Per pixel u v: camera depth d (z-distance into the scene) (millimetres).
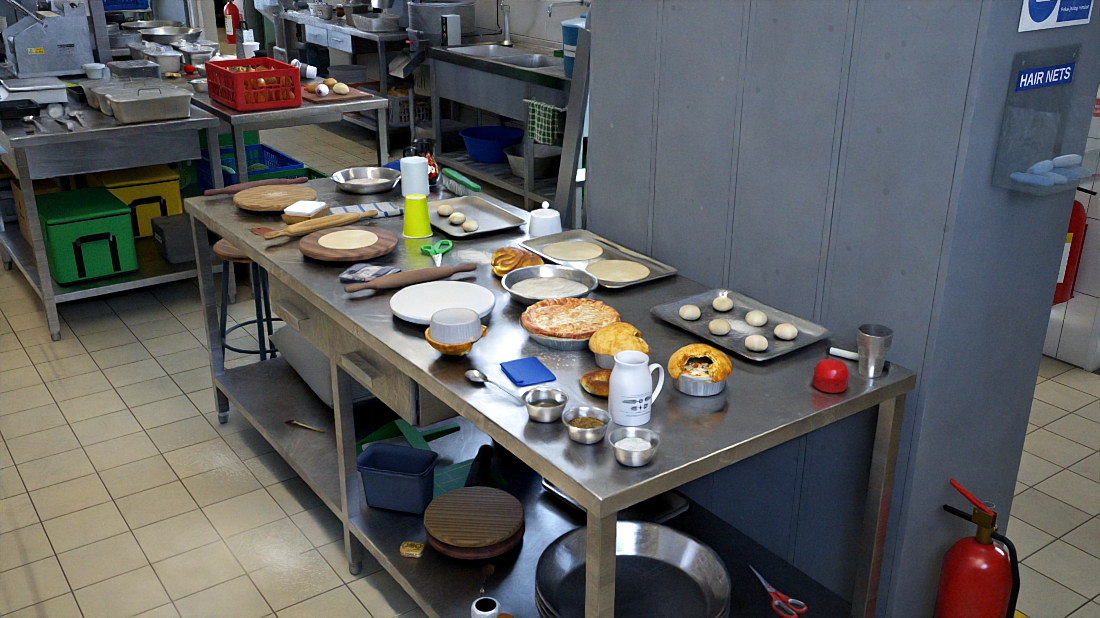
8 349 4176
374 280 2520
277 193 3250
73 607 2669
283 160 5622
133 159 4246
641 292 2543
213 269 4551
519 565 2526
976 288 2155
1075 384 3945
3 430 3546
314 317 2596
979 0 1890
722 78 2458
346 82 8159
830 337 2288
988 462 2433
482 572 2489
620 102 2791
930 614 2498
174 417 3637
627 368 1858
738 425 1898
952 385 2221
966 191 2017
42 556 2873
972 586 2237
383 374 2311
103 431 3540
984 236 2109
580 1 6048
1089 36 2104
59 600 2695
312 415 3254
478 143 6452
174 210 4935
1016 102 2023
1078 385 3937
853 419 2351
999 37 1920
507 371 2091
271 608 2666
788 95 2303
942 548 2429
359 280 2587
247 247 2879
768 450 2605
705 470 1800
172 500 3137
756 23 2335
